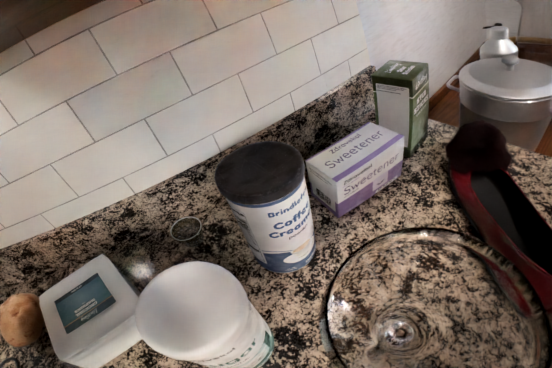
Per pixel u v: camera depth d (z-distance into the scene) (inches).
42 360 9.07
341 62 14.99
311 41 14.04
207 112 14.21
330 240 9.95
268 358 6.22
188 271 6.45
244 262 11.26
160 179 15.05
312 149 16.20
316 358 5.55
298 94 15.04
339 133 16.37
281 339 6.88
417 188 9.32
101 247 15.50
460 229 6.28
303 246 8.74
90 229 14.83
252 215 8.08
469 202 6.33
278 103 14.94
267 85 14.40
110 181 14.49
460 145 7.64
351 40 14.62
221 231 13.91
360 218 10.03
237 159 9.60
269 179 7.80
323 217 11.33
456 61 19.08
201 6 12.26
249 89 14.25
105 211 14.60
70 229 14.58
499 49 11.14
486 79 9.20
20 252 14.58
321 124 15.66
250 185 7.98
